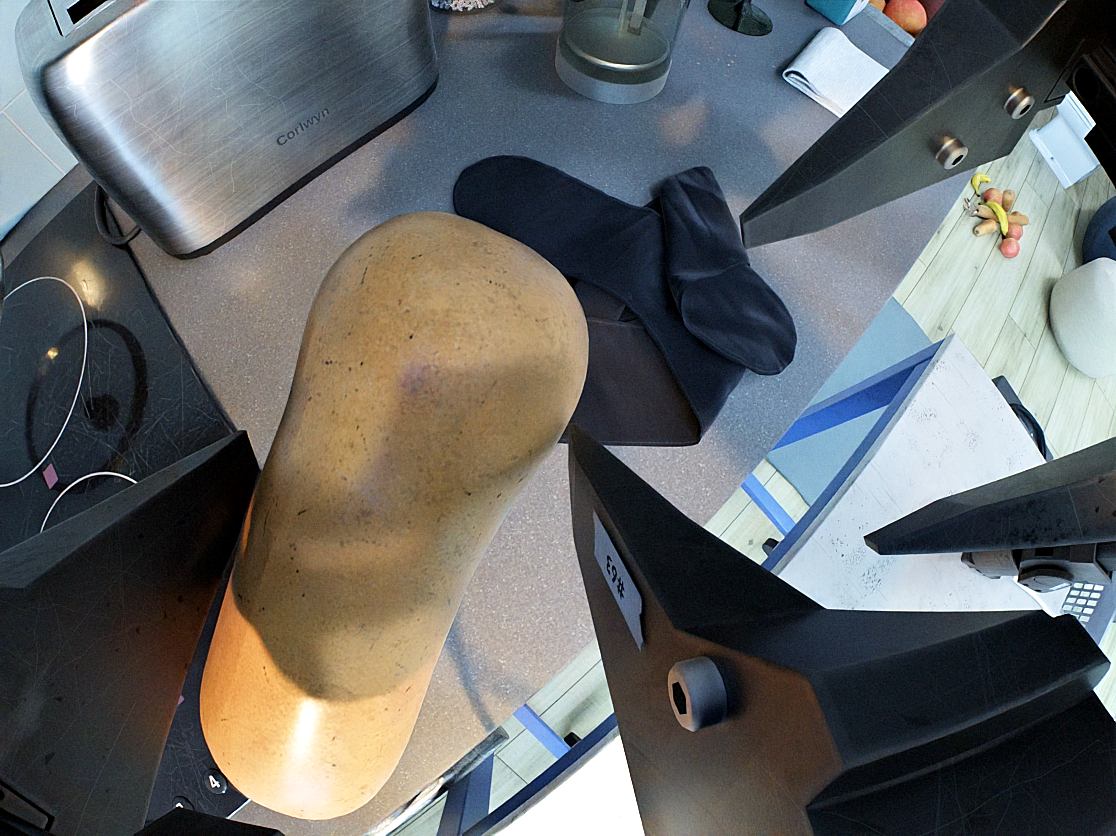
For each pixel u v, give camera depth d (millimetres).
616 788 317
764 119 399
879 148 62
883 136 61
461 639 278
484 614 283
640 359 327
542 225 345
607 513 67
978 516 54
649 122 383
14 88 230
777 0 462
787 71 417
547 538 297
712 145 383
